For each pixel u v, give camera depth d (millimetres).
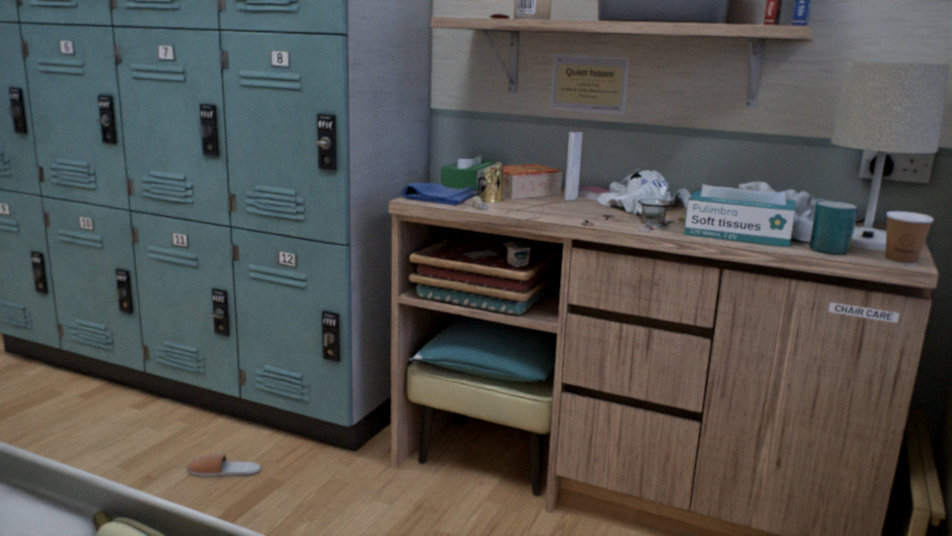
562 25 1812
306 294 2095
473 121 2258
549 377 2042
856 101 1570
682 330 1741
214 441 2251
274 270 2119
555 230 1755
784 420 1658
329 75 1896
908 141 1530
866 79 1548
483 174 2115
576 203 1974
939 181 1803
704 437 1743
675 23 1707
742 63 1919
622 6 1773
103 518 448
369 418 2265
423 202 1922
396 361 2053
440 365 2020
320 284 2066
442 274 1935
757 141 1947
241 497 1986
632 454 1829
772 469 1695
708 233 1665
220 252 2188
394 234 1958
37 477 488
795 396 1636
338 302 2056
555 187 2071
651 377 1761
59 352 2683
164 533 448
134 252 2340
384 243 2173
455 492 2041
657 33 1727
